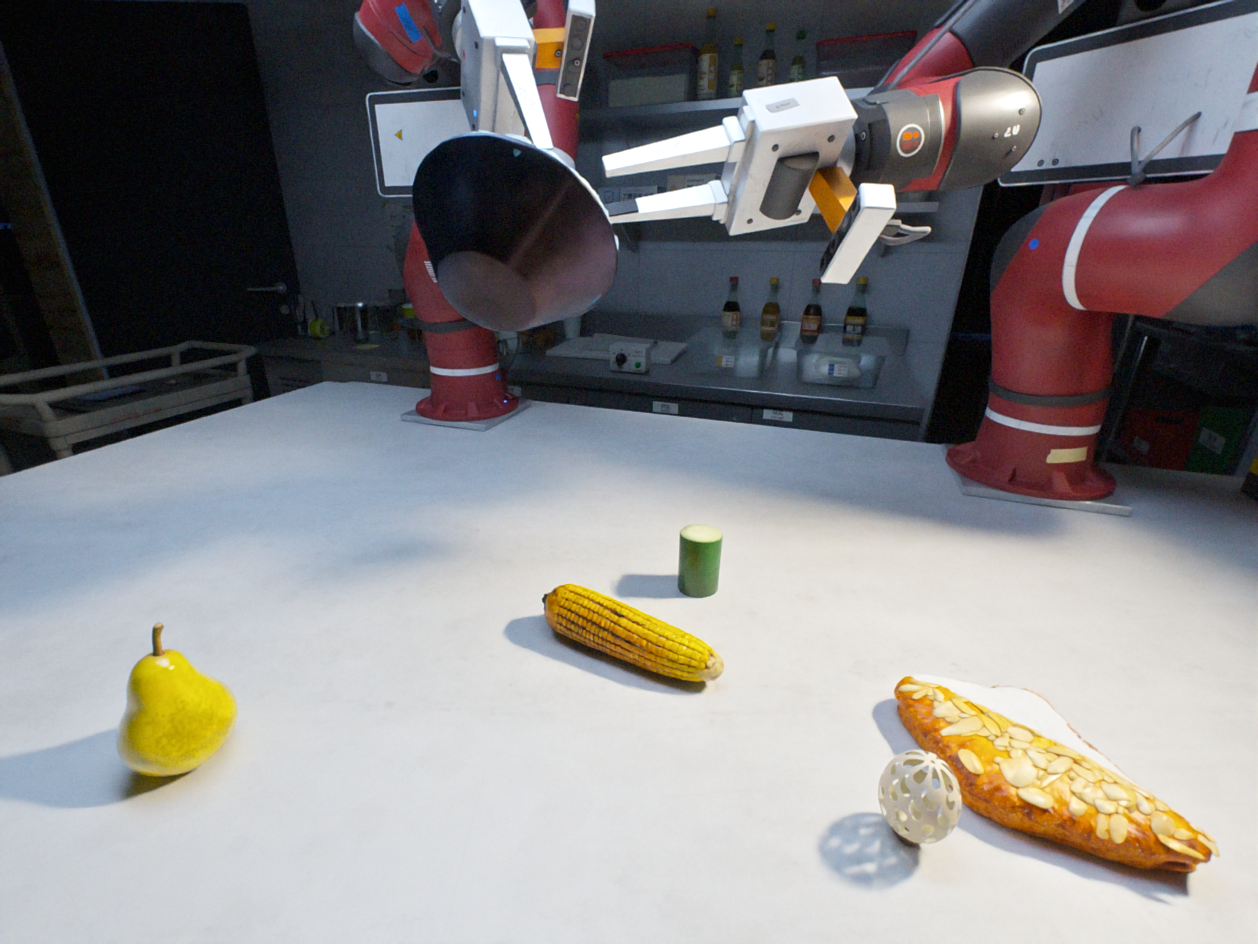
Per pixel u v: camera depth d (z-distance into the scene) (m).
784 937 0.309
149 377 1.873
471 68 0.548
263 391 2.931
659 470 0.912
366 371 2.167
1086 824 0.342
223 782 0.397
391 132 1.006
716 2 1.938
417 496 0.824
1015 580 0.625
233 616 0.568
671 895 0.329
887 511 0.779
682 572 0.592
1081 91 0.714
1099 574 0.636
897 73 0.608
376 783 0.396
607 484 0.862
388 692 0.474
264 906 0.324
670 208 0.525
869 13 1.800
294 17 2.527
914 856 0.349
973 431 2.867
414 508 0.788
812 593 0.603
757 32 1.924
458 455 0.974
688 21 1.986
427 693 0.473
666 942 0.307
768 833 0.363
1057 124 0.742
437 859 0.348
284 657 0.513
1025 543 0.699
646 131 2.158
